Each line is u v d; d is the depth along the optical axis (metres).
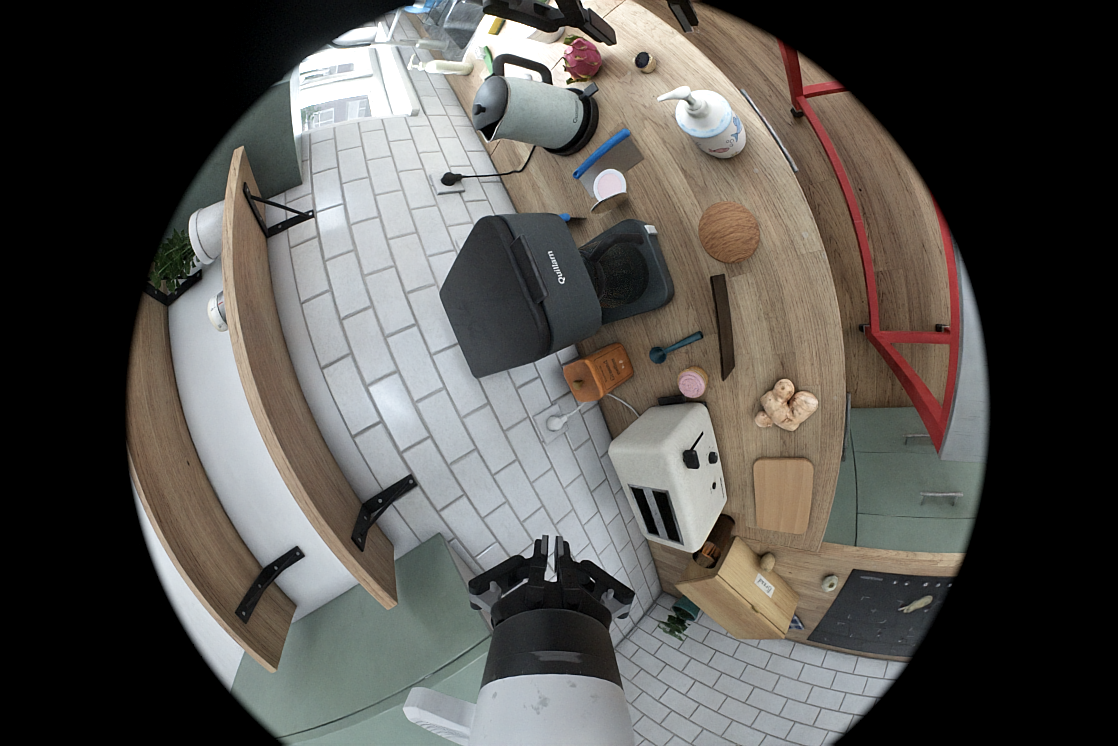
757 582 0.462
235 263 0.130
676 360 0.499
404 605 0.292
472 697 0.179
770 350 0.337
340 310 0.372
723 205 0.238
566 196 0.469
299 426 0.271
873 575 0.219
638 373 0.594
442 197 0.473
